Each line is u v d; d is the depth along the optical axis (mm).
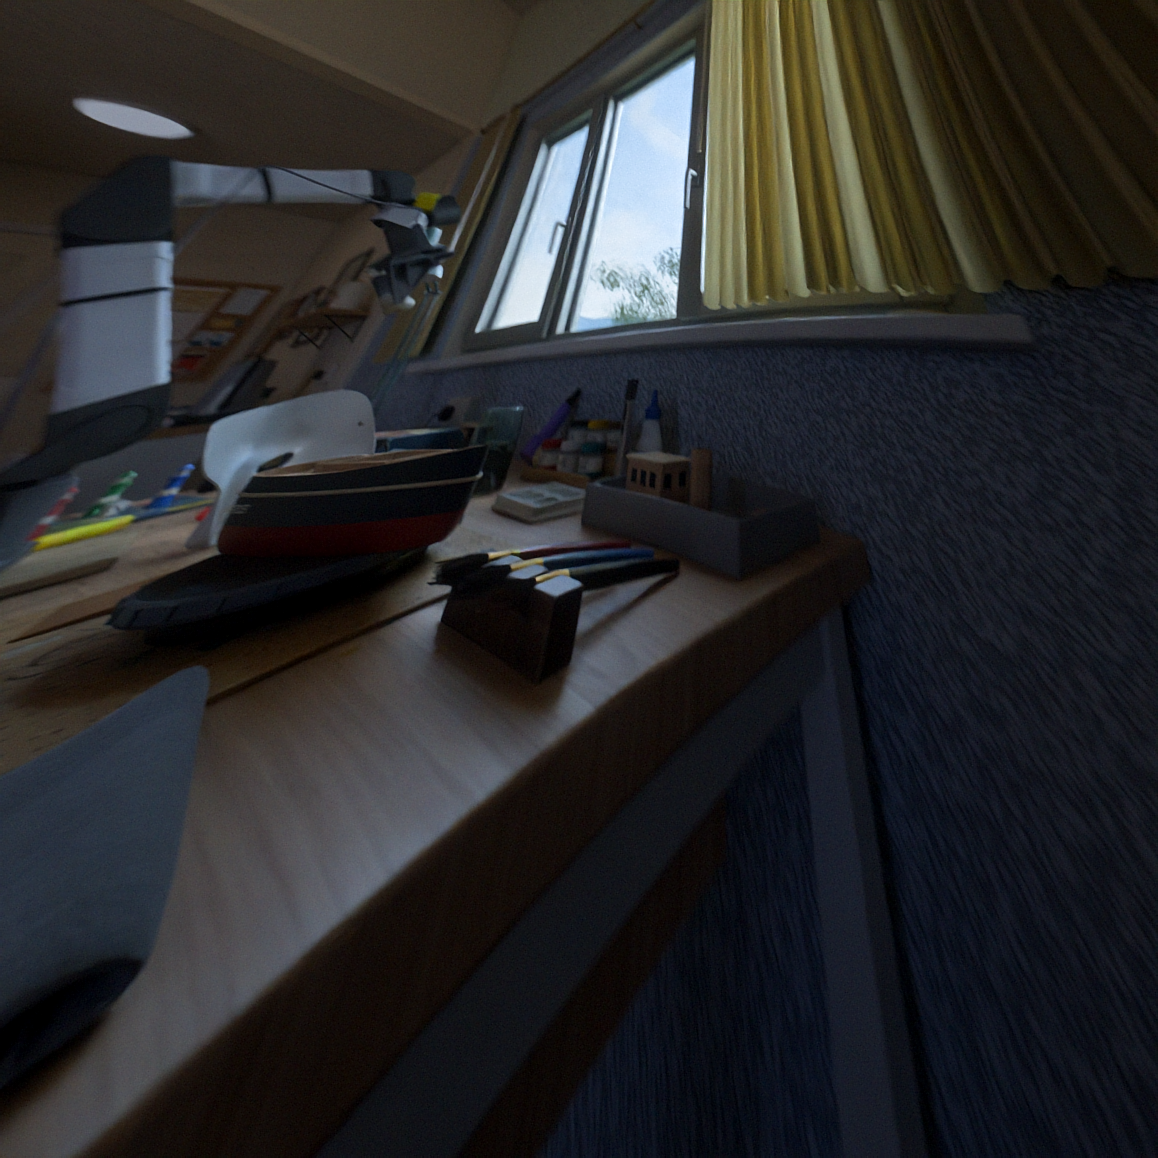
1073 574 419
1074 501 429
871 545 501
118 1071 148
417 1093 198
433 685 251
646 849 267
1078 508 428
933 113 584
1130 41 518
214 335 3575
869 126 673
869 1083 367
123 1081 146
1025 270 480
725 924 502
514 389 1108
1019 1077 391
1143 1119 367
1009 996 399
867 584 470
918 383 522
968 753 428
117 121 2685
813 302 701
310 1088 159
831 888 394
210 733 250
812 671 409
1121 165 454
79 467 1683
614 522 449
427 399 1401
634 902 259
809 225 655
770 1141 455
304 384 2321
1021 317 448
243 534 393
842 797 400
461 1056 206
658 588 334
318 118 2657
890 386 539
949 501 474
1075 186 483
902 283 535
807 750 420
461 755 209
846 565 445
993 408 477
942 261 519
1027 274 478
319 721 242
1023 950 398
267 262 3837
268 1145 154
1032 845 403
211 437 564
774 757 507
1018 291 502
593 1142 528
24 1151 141
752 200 757
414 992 174
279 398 2458
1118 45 522
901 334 502
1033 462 450
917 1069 417
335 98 2471
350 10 2377
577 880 240
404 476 360
